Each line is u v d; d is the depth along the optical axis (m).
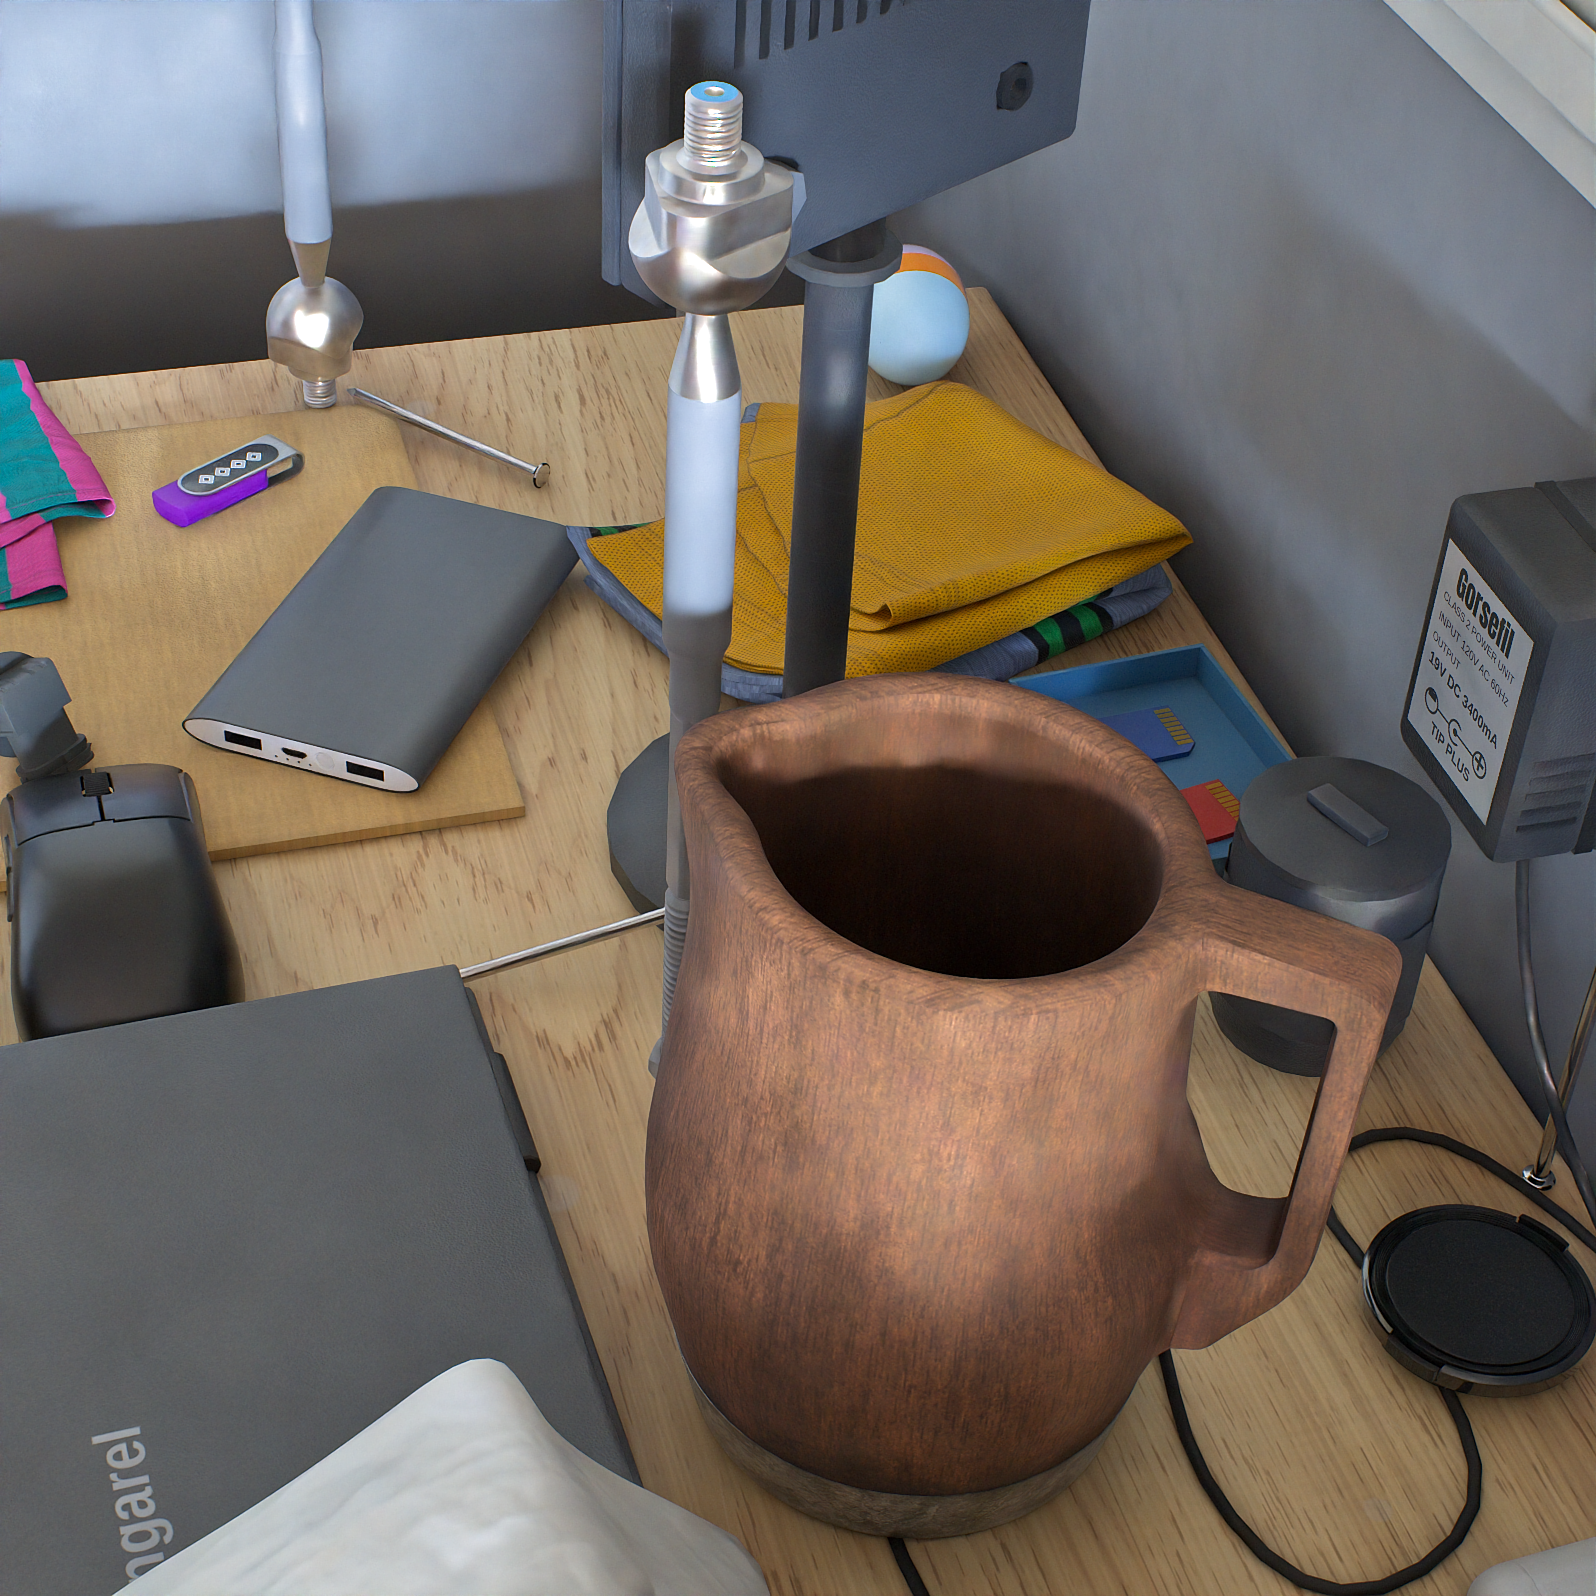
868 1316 0.609
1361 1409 0.711
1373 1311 0.722
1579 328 0.724
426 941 0.825
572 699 0.917
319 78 0.961
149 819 0.797
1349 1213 0.762
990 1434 0.629
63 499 0.964
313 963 0.815
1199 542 0.980
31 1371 0.663
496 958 0.807
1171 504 1.000
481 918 0.834
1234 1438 0.702
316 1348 0.673
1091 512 0.955
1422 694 0.721
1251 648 0.951
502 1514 0.569
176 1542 0.629
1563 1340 0.719
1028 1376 0.619
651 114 0.652
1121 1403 0.664
